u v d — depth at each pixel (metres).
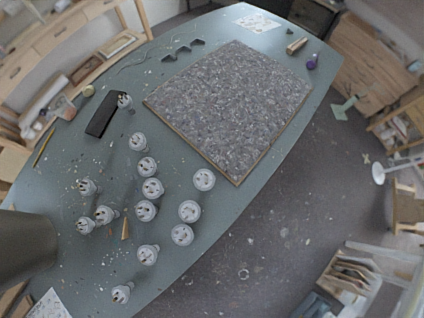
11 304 0.177
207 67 0.408
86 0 0.578
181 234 0.244
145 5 1.411
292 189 1.109
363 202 1.059
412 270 0.778
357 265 0.765
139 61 0.436
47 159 0.337
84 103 0.391
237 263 0.960
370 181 1.116
